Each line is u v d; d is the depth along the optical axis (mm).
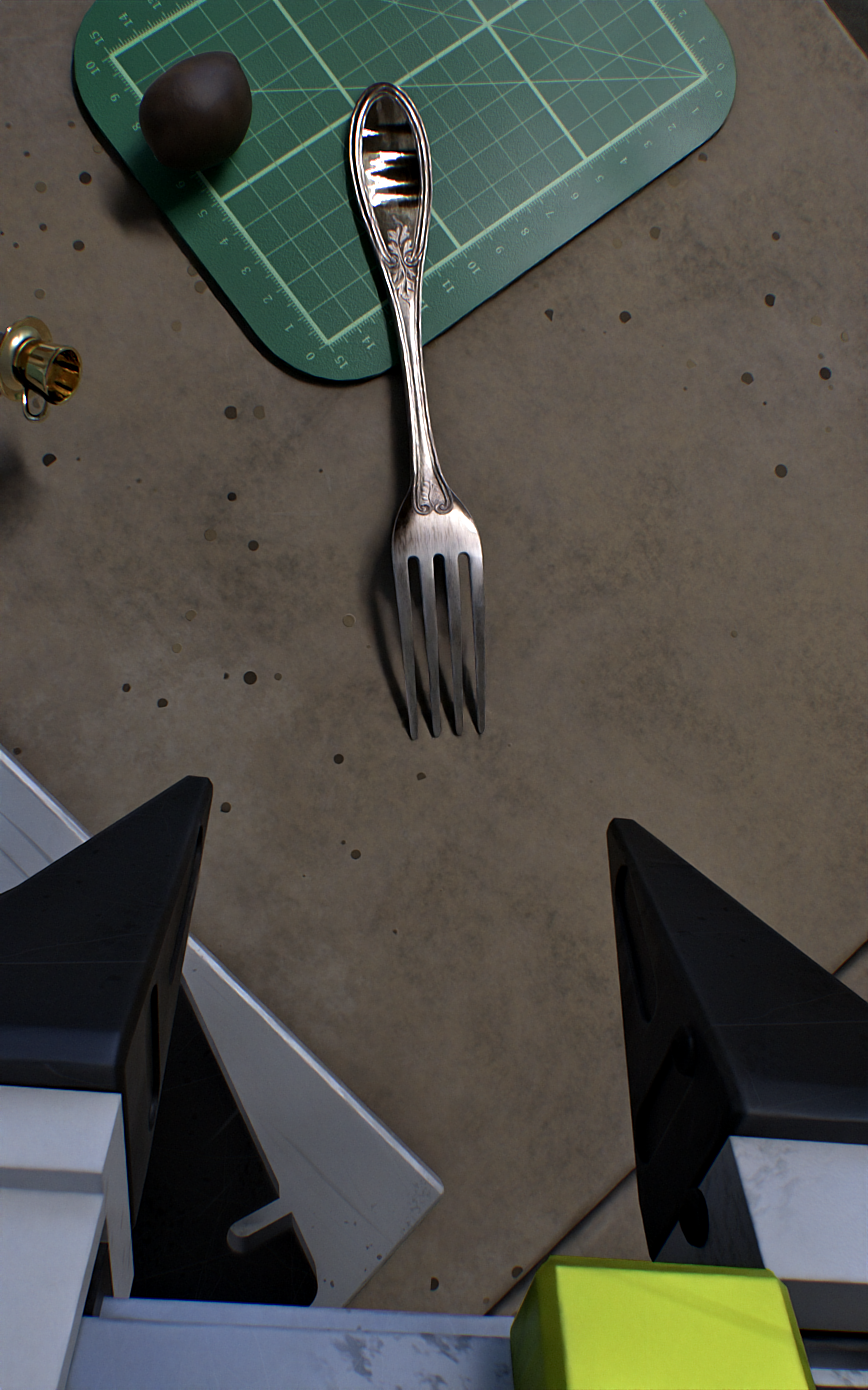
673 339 307
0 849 258
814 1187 101
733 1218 102
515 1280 282
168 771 275
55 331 278
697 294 309
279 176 288
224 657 279
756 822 301
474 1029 284
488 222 297
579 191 302
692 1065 115
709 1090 110
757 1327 84
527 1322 88
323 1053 277
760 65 317
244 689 280
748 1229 98
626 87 306
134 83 283
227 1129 254
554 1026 287
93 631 274
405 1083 280
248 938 276
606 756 295
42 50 282
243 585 281
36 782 265
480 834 287
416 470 281
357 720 284
